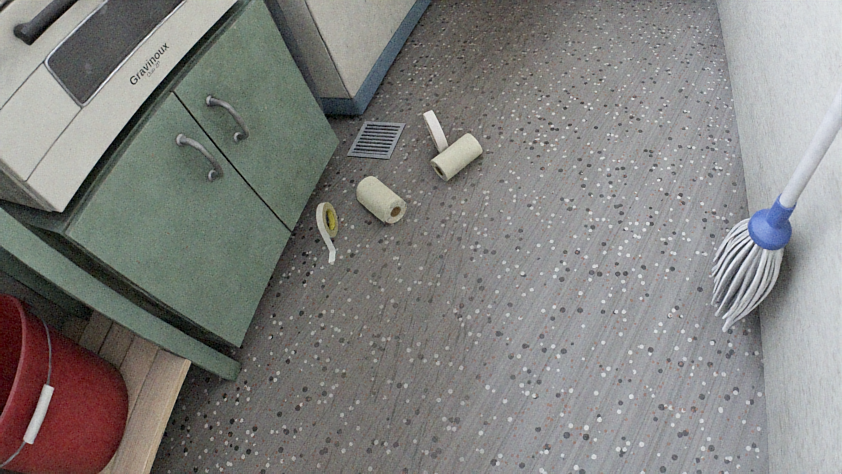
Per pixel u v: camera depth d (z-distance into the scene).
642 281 0.954
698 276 0.960
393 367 0.835
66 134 0.426
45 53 0.380
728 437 0.761
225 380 0.792
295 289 0.927
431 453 0.741
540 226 1.036
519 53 1.420
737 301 0.759
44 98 0.388
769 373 0.803
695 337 0.879
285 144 0.902
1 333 0.474
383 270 0.963
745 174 1.117
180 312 0.634
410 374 0.828
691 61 1.400
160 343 0.611
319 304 0.908
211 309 0.706
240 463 0.697
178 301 0.630
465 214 1.054
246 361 0.821
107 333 0.679
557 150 1.173
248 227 0.804
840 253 0.592
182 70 0.627
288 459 0.713
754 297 0.736
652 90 1.314
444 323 0.893
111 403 0.558
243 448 0.715
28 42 0.328
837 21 0.637
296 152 0.942
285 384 0.799
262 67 0.804
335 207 1.063
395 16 1.339
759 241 0.680
